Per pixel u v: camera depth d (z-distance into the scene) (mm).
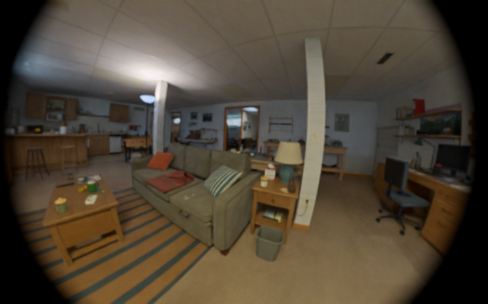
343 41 1066
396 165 1015
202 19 1014
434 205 581
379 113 2573
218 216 877
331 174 3319
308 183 1234
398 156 1790
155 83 2750
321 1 683
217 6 862
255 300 534
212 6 860
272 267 798
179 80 2670
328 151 2923
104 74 1885
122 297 386
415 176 918
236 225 997
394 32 676
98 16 677
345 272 629
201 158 1847
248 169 1616
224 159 1673
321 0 674
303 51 1434
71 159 2004
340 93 2684
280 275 717
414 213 1014
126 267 596
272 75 2313
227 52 1638
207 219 937
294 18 931
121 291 419
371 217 1227
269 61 1816
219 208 871
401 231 790
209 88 3283
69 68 1332
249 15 964
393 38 744
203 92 3648
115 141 4026
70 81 1803
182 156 2078
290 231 1238
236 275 728
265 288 619
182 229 1185
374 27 732
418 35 557
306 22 949
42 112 1864
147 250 814
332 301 445
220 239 882
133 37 1113
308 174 1235
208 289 596
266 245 859
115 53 1333
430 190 919
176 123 11079
